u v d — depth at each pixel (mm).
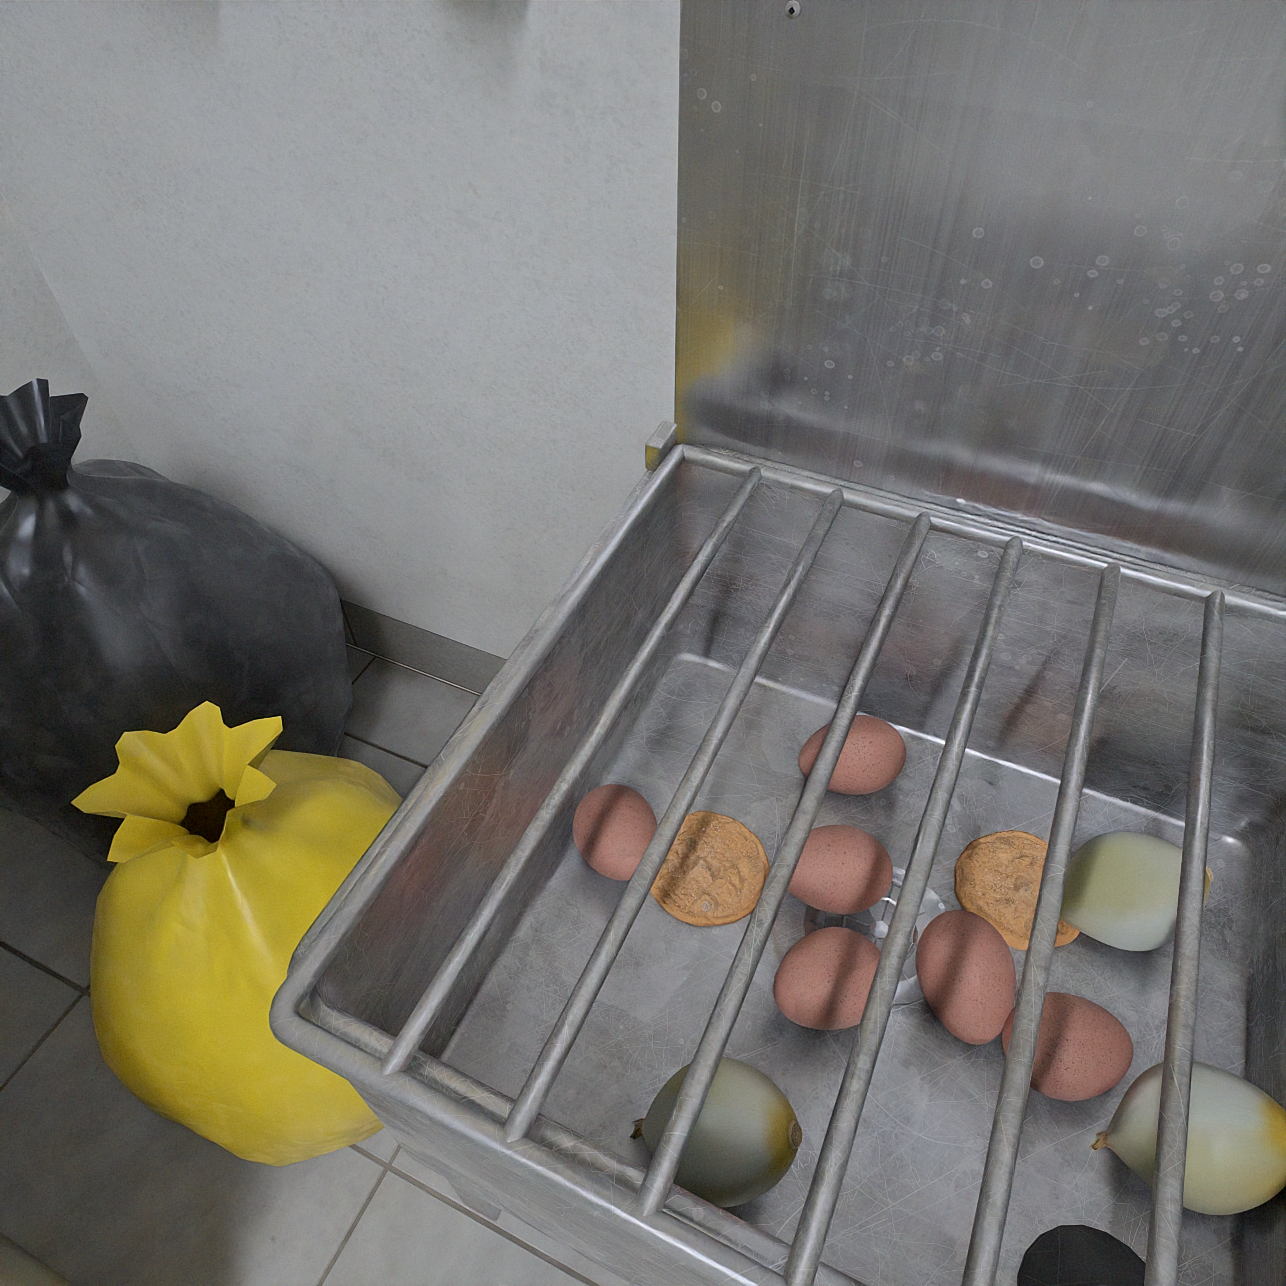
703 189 526
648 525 635
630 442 698
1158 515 543
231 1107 619
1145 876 580
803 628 721
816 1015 552
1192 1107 489
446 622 987
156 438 984
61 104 712
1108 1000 601
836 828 626
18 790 763
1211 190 424
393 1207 723
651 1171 333
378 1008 481
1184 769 652
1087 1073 525
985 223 474
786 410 604
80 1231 716
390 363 751
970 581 620
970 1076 572
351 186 646
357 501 904
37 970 854
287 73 606
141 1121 767
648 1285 482
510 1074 577
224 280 769
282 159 656
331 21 567
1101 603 516
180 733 565
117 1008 586
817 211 507
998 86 431
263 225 708
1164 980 610
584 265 609
